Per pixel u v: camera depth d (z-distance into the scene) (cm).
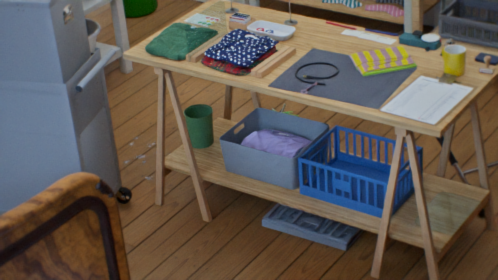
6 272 283.9
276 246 435.0
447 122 360.4
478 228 435.1
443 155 429.4
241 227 448.7
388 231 399.5
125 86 571.5
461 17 562.1
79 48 420.9
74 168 430.2
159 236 447.5
